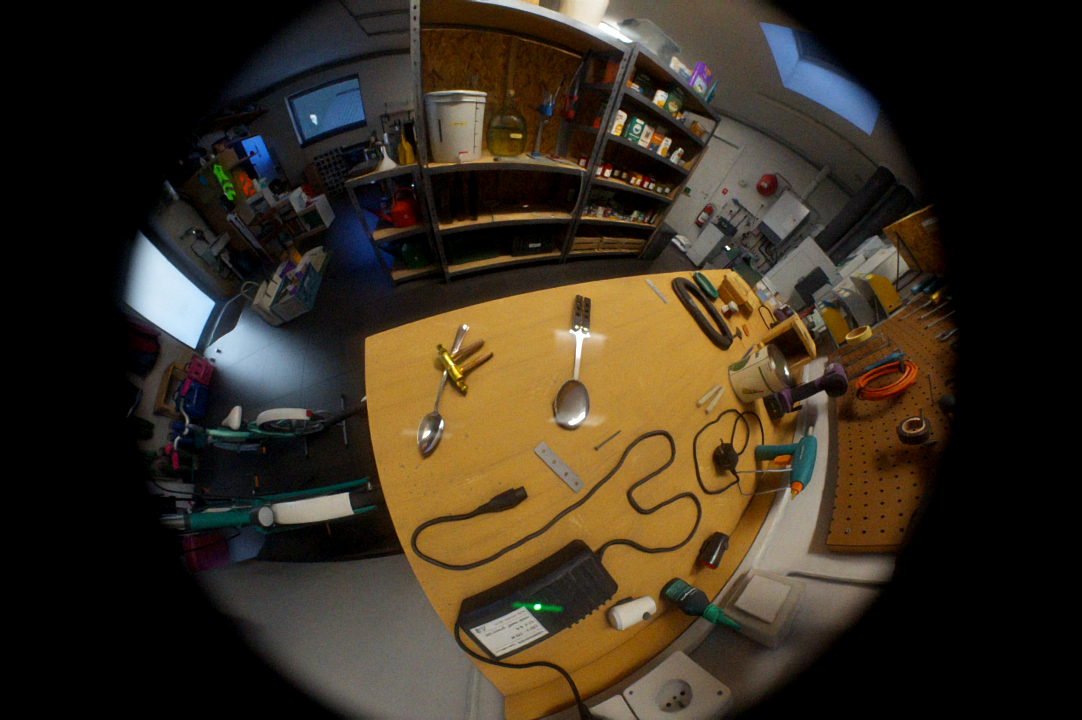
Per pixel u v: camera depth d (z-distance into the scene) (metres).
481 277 1.550
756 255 1.899
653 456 0.240
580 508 0.196
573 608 0.102
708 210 2.265
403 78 1.178
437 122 0.532
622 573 0.154
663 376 0.310
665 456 0.242
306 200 1.230
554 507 0.193
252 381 0.663
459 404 0.233
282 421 0.552
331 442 0.752
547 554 0.162
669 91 0.540
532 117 0.867
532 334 0.301
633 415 0.267
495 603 0.101
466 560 0.144
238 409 0.286
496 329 0.294
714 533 0.172
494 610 0.094
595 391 0.275
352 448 0.782
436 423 0.214
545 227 1.614
